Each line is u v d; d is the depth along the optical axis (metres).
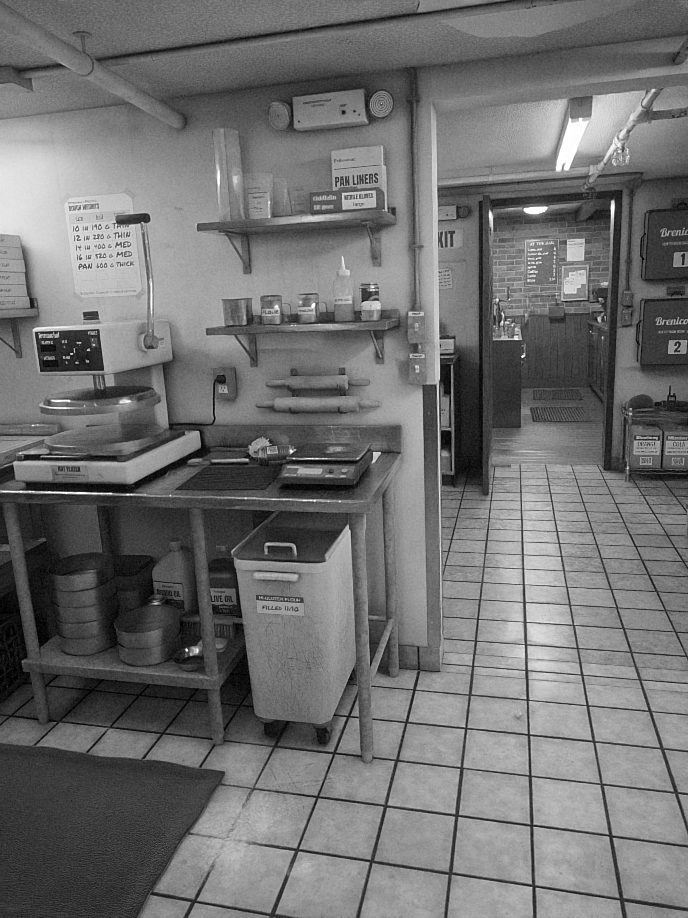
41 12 1.644
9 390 2.810
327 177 2.326
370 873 1.740
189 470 2.352
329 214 2.115
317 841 1.850
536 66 2.106
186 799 2.020
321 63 2.098
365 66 2.144
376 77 2.219
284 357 2.505
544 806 1.936
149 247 2.301
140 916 1.648
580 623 2.970
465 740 2.239
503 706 2.407
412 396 2.428
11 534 2.265
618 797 1.957
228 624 2.447
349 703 2.467
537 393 9.340
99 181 2.517
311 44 1.935
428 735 2.269
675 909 1.604
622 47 2.043
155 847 1.846
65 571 2.478
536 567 3.582
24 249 2.650
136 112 2.427
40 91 2.240
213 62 2.044
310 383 2.440
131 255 2.552
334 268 2.390
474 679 2.582
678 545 3.788
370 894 1.679
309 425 2.521
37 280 2.667
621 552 3.727
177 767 2.153
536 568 3.569
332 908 1.645
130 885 1.729
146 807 1.995
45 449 2.269
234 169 2.285
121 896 1.699
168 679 2.237
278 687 2.171
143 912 1.659
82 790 2.078
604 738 2.213
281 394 2.540
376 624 2.663
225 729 2.353
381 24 1.772
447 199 5.211
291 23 1.780
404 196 2.282
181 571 2.554
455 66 2.158
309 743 2.257
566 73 2.092
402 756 2.172
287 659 2.136
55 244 2.615
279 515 2.476
